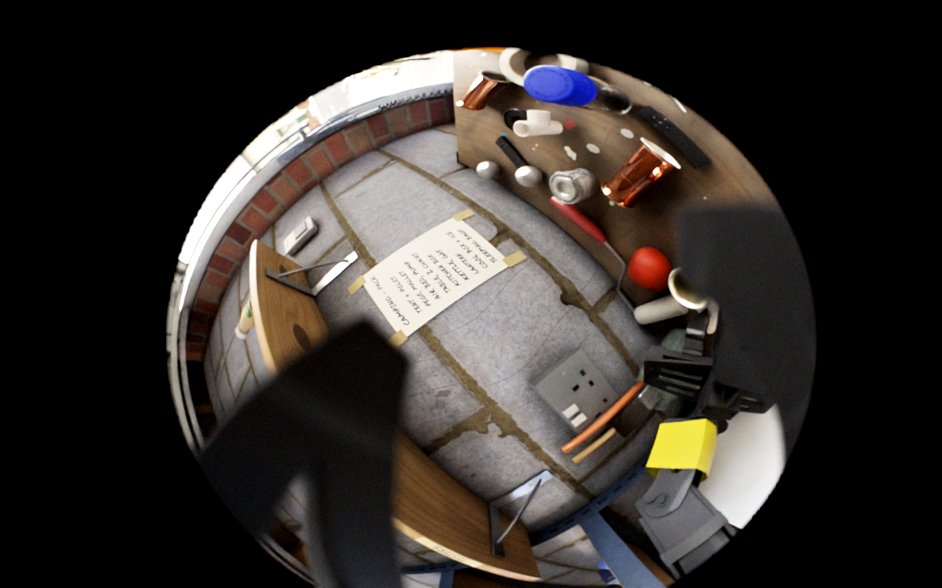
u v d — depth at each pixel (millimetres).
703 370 96
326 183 333
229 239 166
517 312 308
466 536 153
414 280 304
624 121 65
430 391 289
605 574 148
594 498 276
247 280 287
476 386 293
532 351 303
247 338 272
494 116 156
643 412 232
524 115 128
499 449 284
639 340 314
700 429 73
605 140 110
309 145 162
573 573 229
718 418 70
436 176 338
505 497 269
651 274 188
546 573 233
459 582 169
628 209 183
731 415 59
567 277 319
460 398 290
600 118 80
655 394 233
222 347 255
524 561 144
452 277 307
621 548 117
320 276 300
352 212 319
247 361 265
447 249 312
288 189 255
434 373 293
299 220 314
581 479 281
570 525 235
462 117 183
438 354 296
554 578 225
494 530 193
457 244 314
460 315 304
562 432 291
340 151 274
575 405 254
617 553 110
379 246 311
